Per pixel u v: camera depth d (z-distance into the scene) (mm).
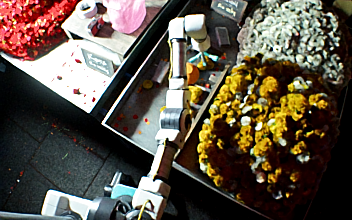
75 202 657
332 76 931
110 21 1137
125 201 1186
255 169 795
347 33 941
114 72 1096
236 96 1002
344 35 916
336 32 905
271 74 870
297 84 759
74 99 1129
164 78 1156
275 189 815
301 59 965
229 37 1225
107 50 1208
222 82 1144
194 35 822
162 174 723
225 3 1204
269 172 816
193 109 1107
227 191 955
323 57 927
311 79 847
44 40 1167
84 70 1177
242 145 804
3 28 1142
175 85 823
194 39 879
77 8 1124
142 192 675
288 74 865
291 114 720
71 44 1236
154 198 666
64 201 650
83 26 1133
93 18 1064
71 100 1033
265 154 753
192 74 1113
